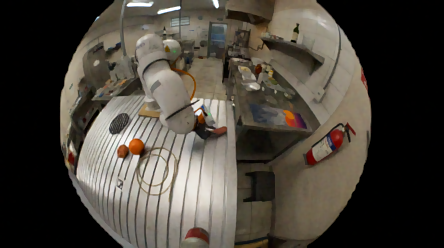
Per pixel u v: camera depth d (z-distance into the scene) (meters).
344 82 0.202
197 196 0.285
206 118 0.316
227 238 0.171
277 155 0.985
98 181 0.176
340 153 0.245
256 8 0.872
